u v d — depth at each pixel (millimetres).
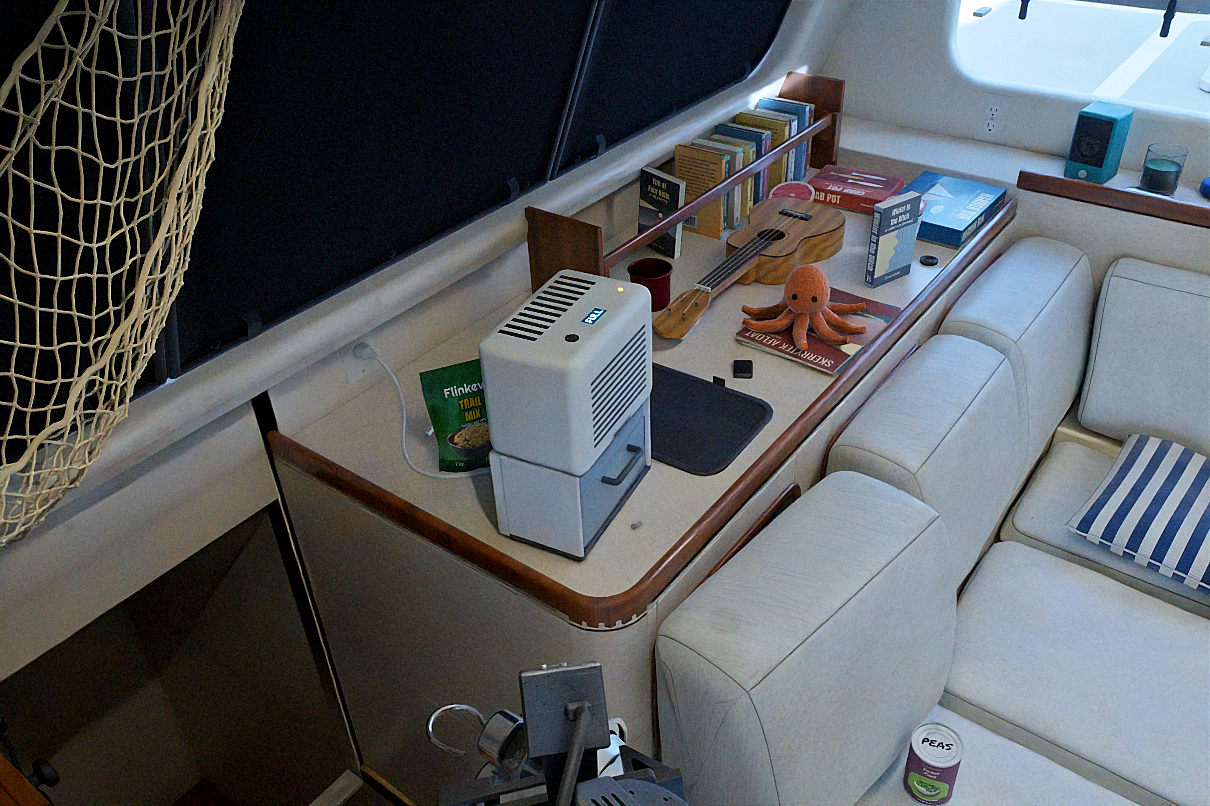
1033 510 2079
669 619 1331
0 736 1306
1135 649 1762
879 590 1368
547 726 490
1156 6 2115
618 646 1332
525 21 1528
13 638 1372
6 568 1330
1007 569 1935
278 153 1277
